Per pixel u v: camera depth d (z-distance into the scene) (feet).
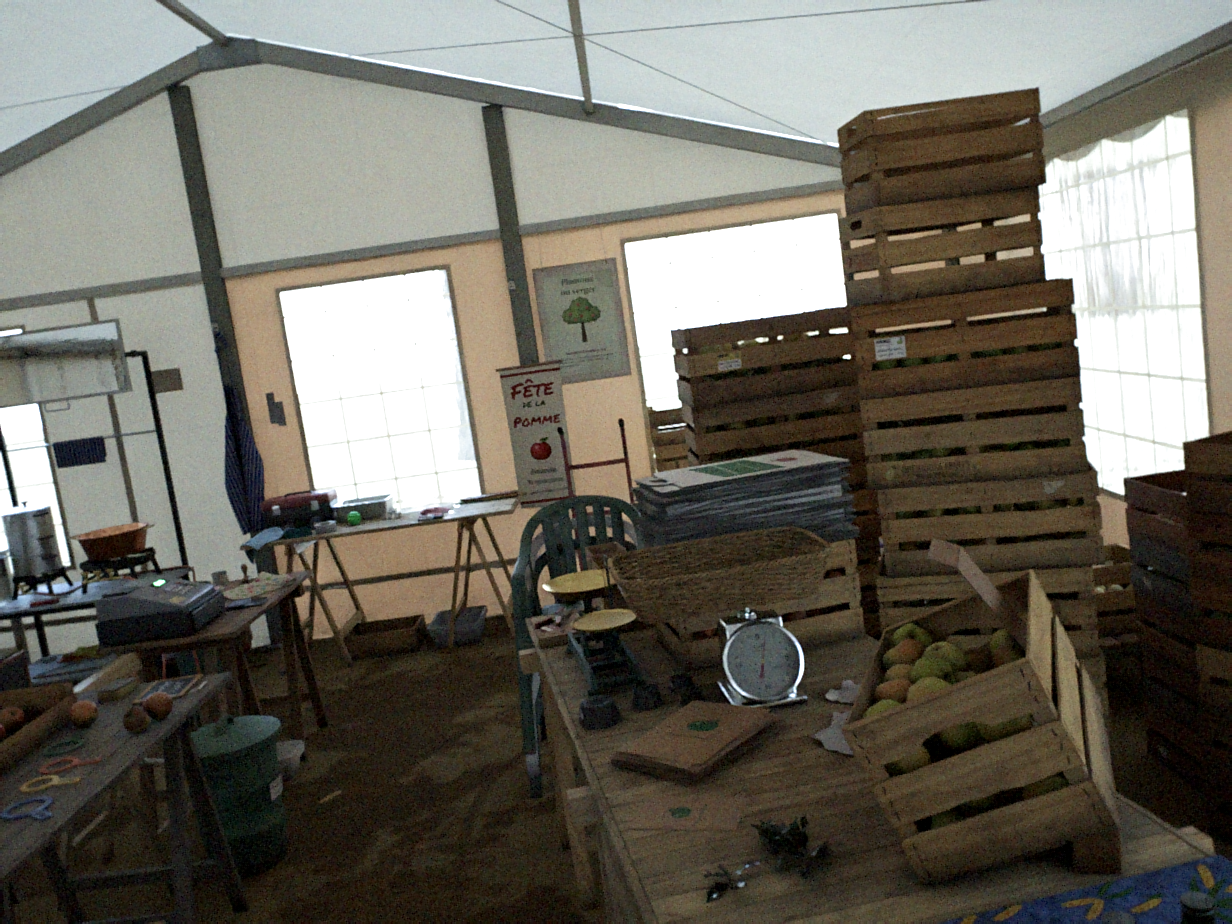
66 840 11.694
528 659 10.544
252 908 11.245
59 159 20.738
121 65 19.443
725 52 15.041
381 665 19.407
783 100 17.356
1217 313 11.937
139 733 9.546
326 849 12.370
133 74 20.084
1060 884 5.259
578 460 21.417
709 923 5.345
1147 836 5.583
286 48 20.118
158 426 20.859
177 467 21.519
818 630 9.323
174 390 21.310
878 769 5.396
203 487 21.560
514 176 20.714
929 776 5.290
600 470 21.457
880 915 5.212
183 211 20.852
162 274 21.017
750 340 12.713
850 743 5.408
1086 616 10.070
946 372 10.091
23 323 21.147
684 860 5.995
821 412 12.231
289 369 21.207
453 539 21.637
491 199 20.774
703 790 6.836
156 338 21.190
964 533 10.282
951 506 10.276
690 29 14.239
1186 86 11.902
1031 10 11.329
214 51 20.117
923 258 10.085
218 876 11.984
